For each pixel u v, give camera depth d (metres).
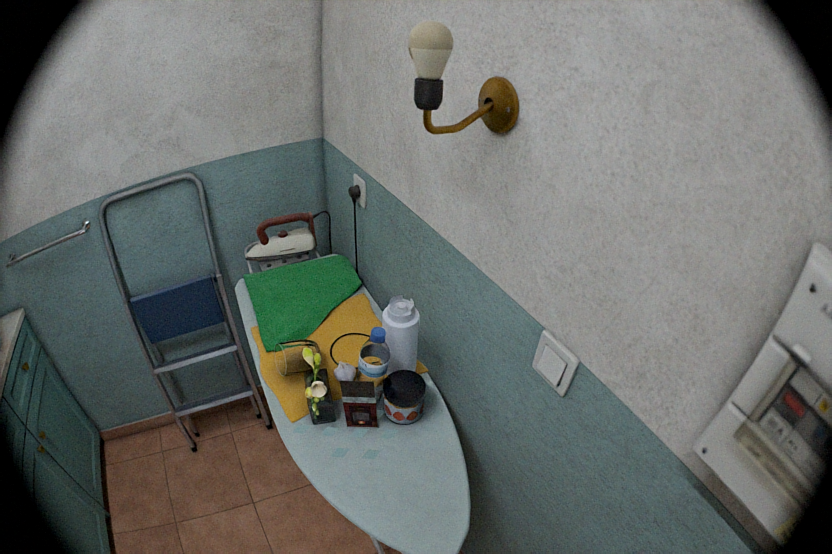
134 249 1.219
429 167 0.807
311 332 1.053
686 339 0.391
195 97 1.075
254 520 1.376
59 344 1.165
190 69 1.010
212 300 1.413
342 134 1.210
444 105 0.696
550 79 0.467
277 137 1.315
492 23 0.516
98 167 0.988
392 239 1.068
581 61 0.412
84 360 1.274
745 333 0.315
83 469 1.125
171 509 1.323
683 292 0.384
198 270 1.415
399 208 0.980
